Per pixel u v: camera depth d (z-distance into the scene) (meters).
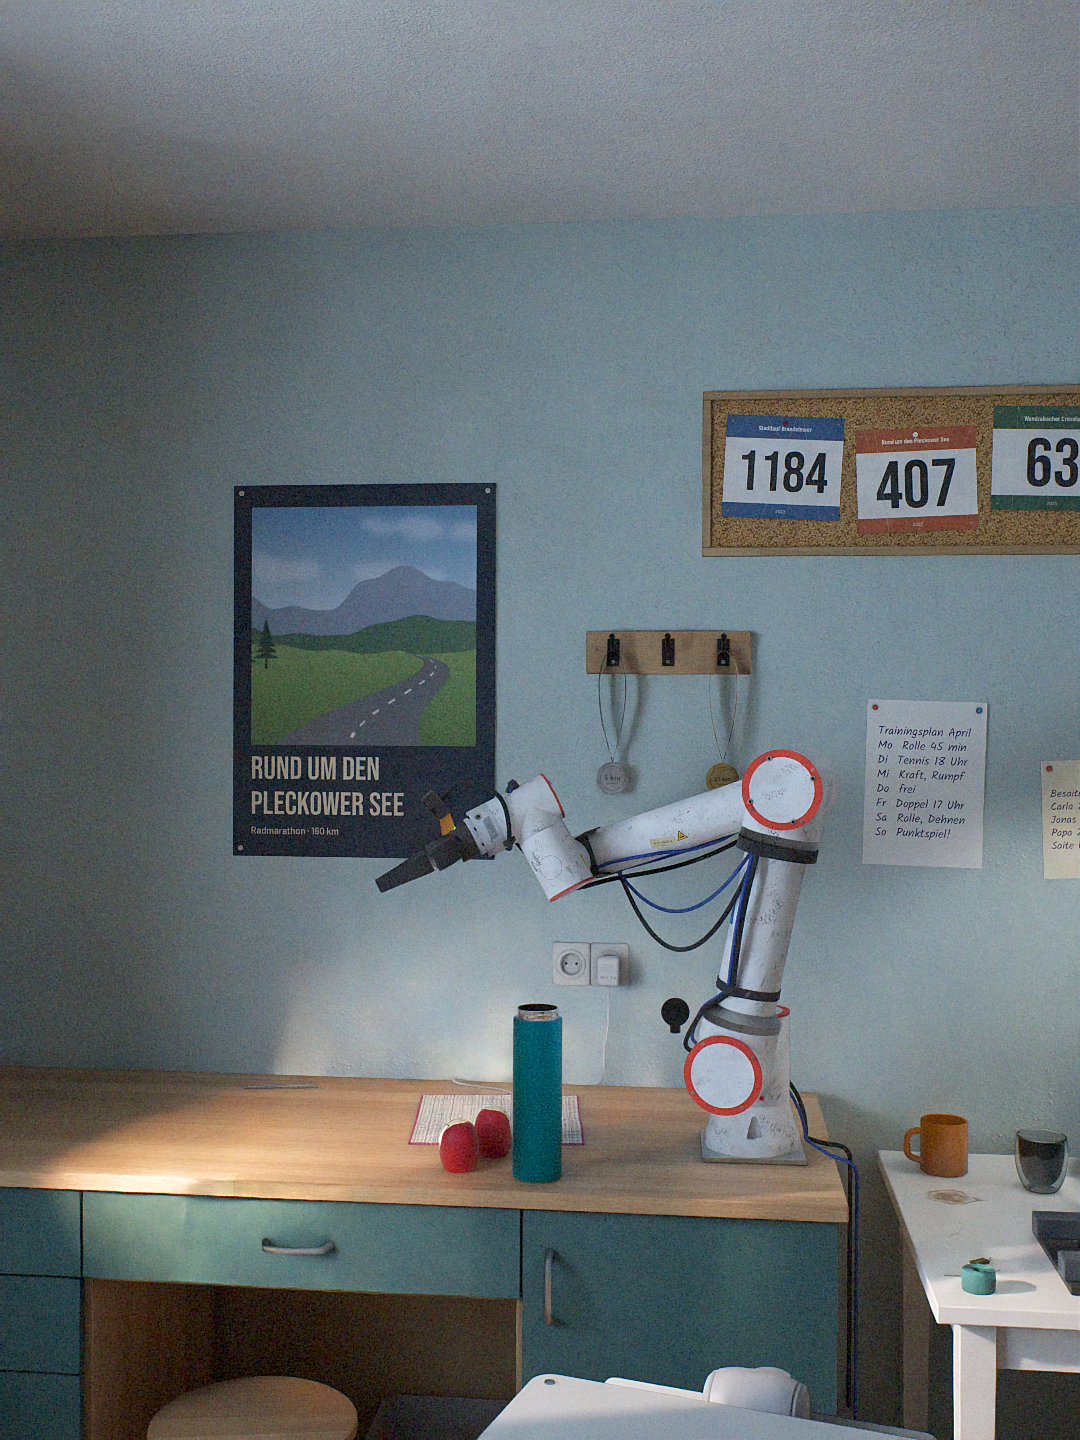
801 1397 1.483
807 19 1.980
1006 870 2.727
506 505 2.827
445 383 2.838
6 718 2.942
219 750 2.894
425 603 2.840
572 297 2.810
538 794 2.383
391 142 2.419
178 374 2.898
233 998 2.894
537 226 2.816
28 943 2.940
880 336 2.746
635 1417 1.457
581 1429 1.432
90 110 2.295
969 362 2.728
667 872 2.797
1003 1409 2.735
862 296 2.749
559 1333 2.187
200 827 2.899
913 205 2.710
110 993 2.922
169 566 2.902
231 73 2.158
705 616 2.786
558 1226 2.186
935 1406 2.749
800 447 2.754
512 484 2.825
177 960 2.906
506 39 2.044
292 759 2.871
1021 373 2.718
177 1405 2.402
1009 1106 2.730
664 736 2.796
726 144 2.421
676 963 2.797
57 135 2.396
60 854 2.932
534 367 2.819
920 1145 2.619
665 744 2.796
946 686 2.737
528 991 2.829
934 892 2.742
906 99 2.239
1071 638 2.712
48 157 2.493
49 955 2.936
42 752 2.934
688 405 2.787
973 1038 2.736
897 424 2.735
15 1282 2.281
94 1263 2.267
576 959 2.816
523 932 2.829
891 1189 2.529
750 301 2.772
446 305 2.837
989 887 2.731
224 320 2.886
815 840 2.202
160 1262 2.255
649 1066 2.804
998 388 2.709
